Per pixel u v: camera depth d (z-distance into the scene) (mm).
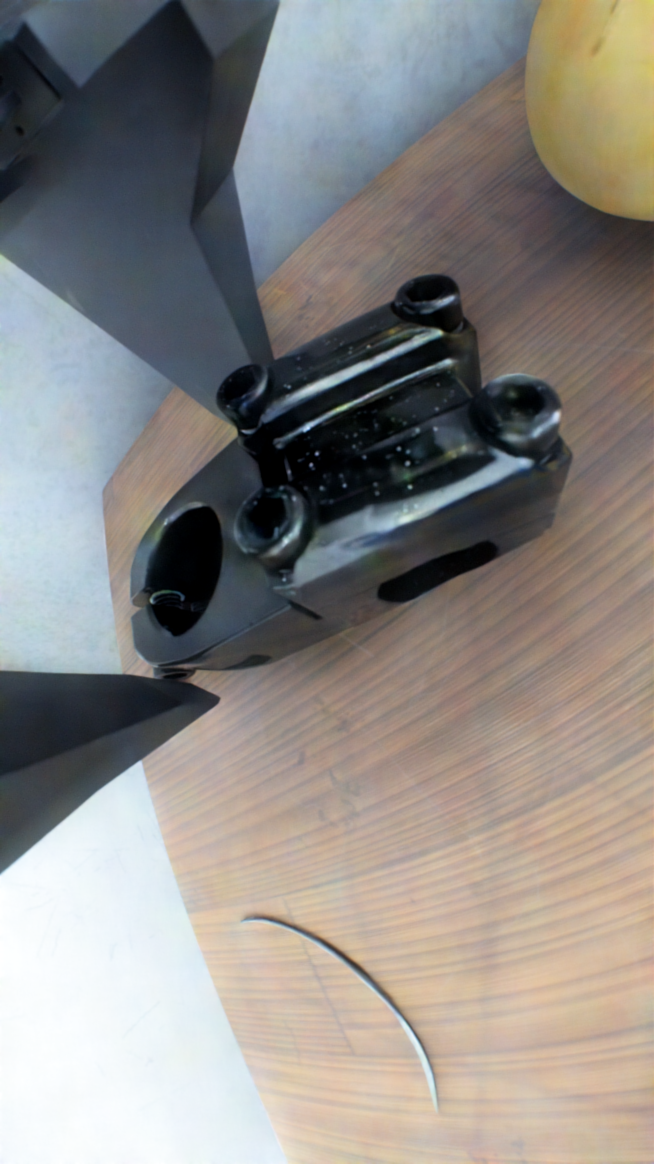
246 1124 178
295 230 146
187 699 76
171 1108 162
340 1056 64
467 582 76
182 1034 207
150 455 173
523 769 62
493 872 60
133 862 288
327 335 60
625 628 57
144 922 256
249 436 66
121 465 193
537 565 69
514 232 84
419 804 72
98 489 215
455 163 102
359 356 57
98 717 56
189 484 88
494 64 102
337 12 78
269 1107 68
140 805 331
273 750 95
